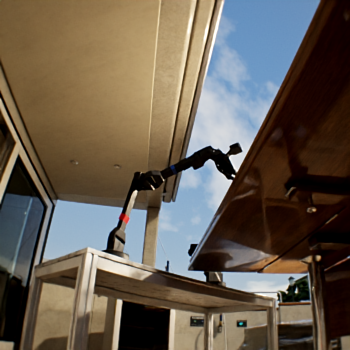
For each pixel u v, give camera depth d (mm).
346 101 454
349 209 803
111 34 1827
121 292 1322
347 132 522
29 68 2051
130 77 2151
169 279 995
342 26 337
